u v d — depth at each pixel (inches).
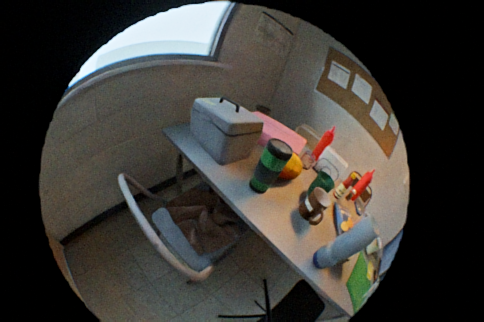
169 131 23.06
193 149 21.00
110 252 28.95
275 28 19.40
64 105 6.42
